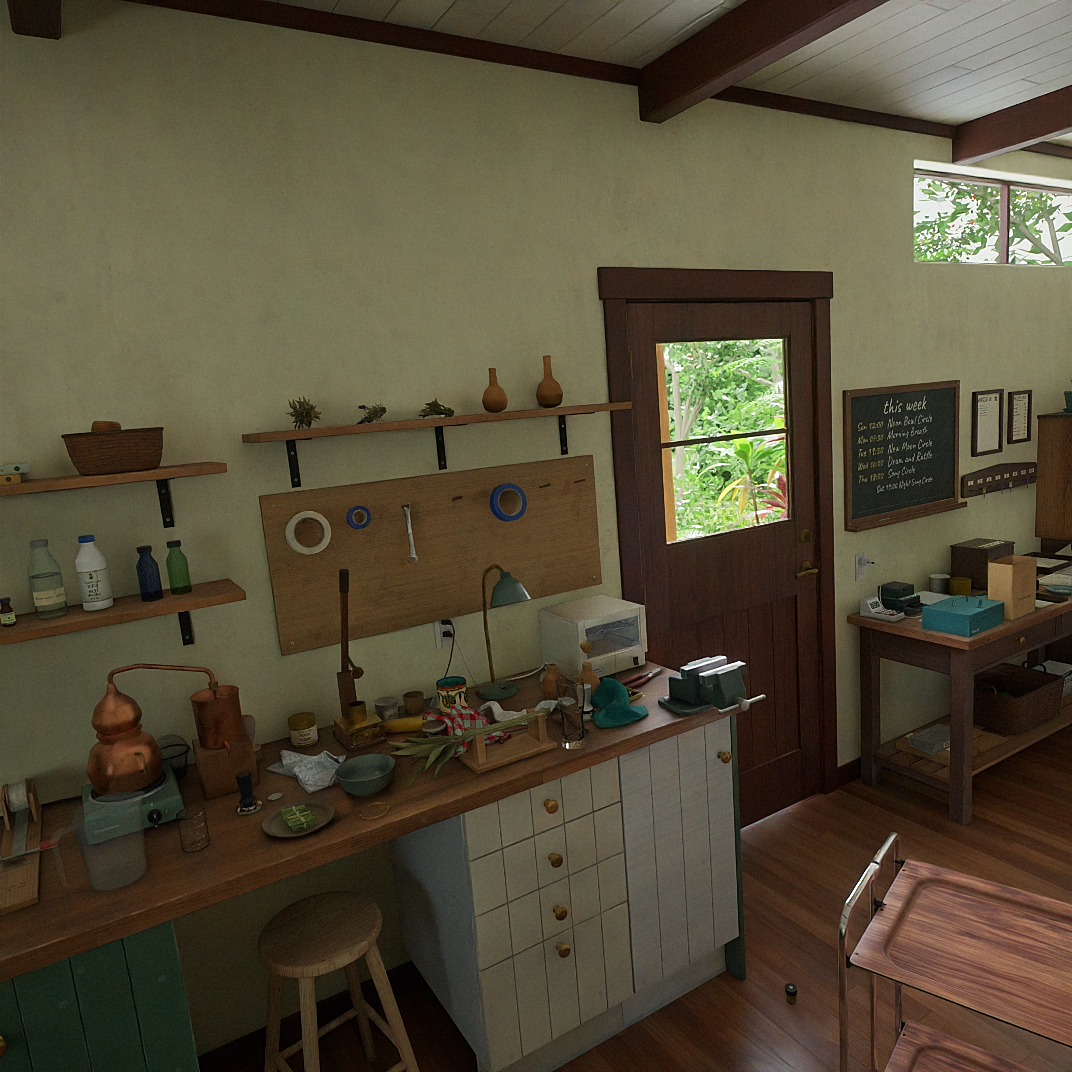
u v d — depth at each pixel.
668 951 2.161
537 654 2.533
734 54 2.158
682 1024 2.193
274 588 2.060
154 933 1.460
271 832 1.617
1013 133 3.140
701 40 2.250
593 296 2.499
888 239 3.203
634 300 2.582
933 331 3.420
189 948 2.065
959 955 1.517
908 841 2.965
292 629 2.095
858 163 3.064
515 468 2.394
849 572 3.299
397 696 2.296
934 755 3.205
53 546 1.812
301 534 2.081
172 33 1.826
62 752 1.865
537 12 2.075
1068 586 3.390
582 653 2.310
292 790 1.821
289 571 2.075
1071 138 3.661
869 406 3.232
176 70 1.838
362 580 2.181
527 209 2.346
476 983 1.879
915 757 3.256
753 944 2.485
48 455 1.788
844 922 1.518
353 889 2.288
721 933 2.264
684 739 2.107
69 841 1.672
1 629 1.650
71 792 1.884
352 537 2.154
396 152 2.125
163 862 1.559
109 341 1.826
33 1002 1.369
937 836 2.982
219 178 1.909
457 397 2.293
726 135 2.709
